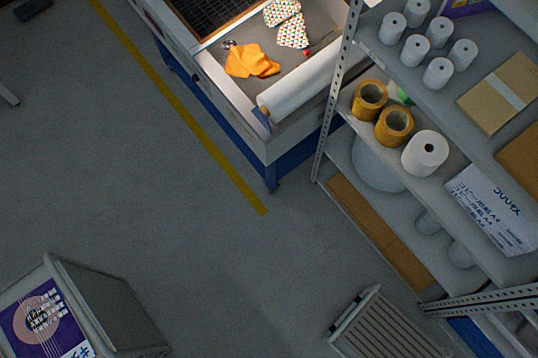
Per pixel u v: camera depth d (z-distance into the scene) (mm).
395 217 1971
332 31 1828
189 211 2526
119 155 2627
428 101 1203
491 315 1784
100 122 2689
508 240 1436
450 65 1168
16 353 1498
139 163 2612
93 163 2615
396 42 1249
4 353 1507
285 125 1715
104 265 2445
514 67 1216
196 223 2506
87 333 1522
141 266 2441
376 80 1582
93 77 2777
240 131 1931
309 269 2426
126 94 2741
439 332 2325
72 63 2807
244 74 1775
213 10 1903
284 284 2405
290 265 2433
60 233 2499
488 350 2019
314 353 2304
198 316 2363
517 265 1491
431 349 1960
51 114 2708
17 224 2516
